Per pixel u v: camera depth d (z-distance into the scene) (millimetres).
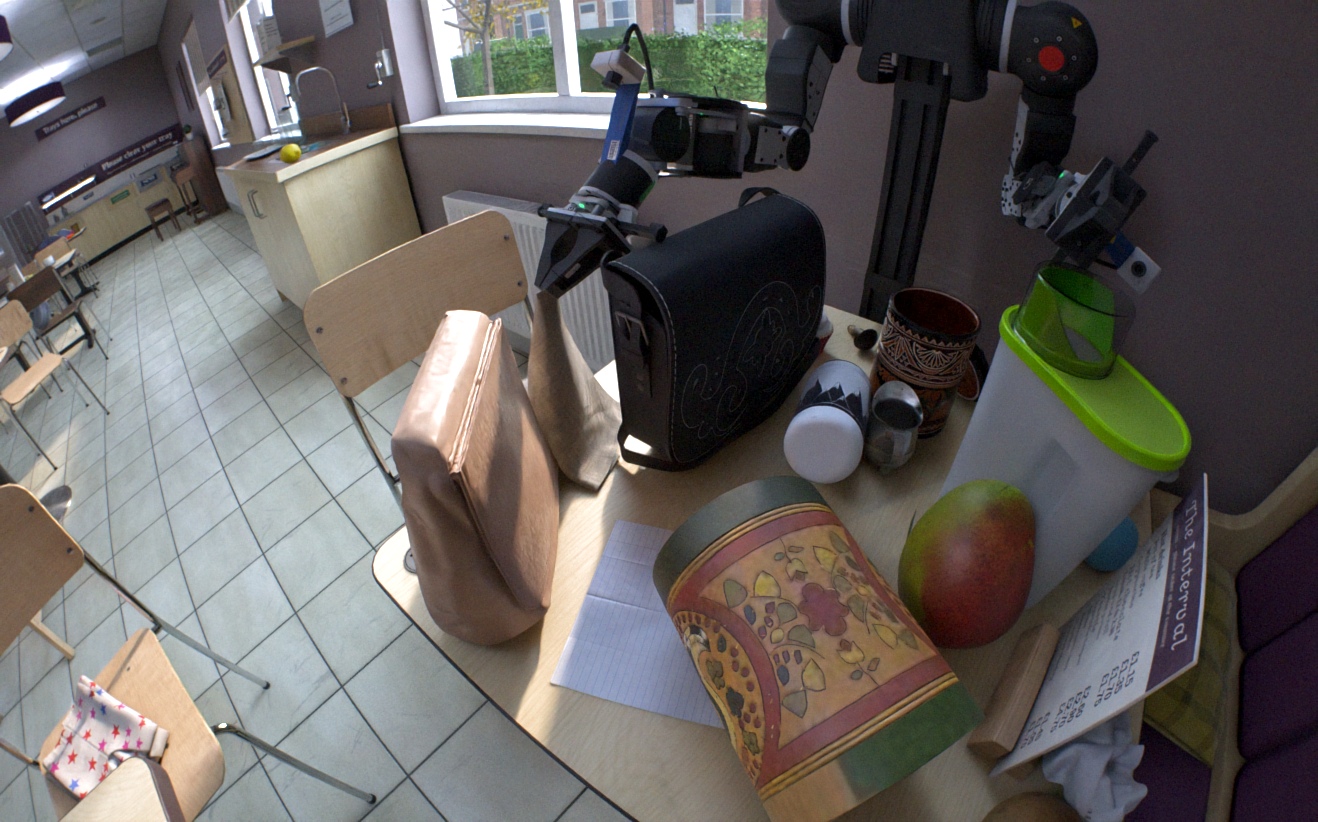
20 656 917
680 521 485
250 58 2669
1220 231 477
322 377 1998
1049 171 428
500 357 389
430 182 1795
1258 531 552
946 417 539
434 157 1682
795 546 295
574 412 513
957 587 312
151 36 4098
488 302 985
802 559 288
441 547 305
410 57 1504
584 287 1439
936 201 797
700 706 356
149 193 5442
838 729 222
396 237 1933
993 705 318
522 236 1485
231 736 909
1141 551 259
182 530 1384
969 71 435
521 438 402
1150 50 415
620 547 465
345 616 1187
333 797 846
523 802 878
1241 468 601
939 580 323
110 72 4218
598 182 434
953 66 442
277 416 1819
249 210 2094
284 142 2143
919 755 200
